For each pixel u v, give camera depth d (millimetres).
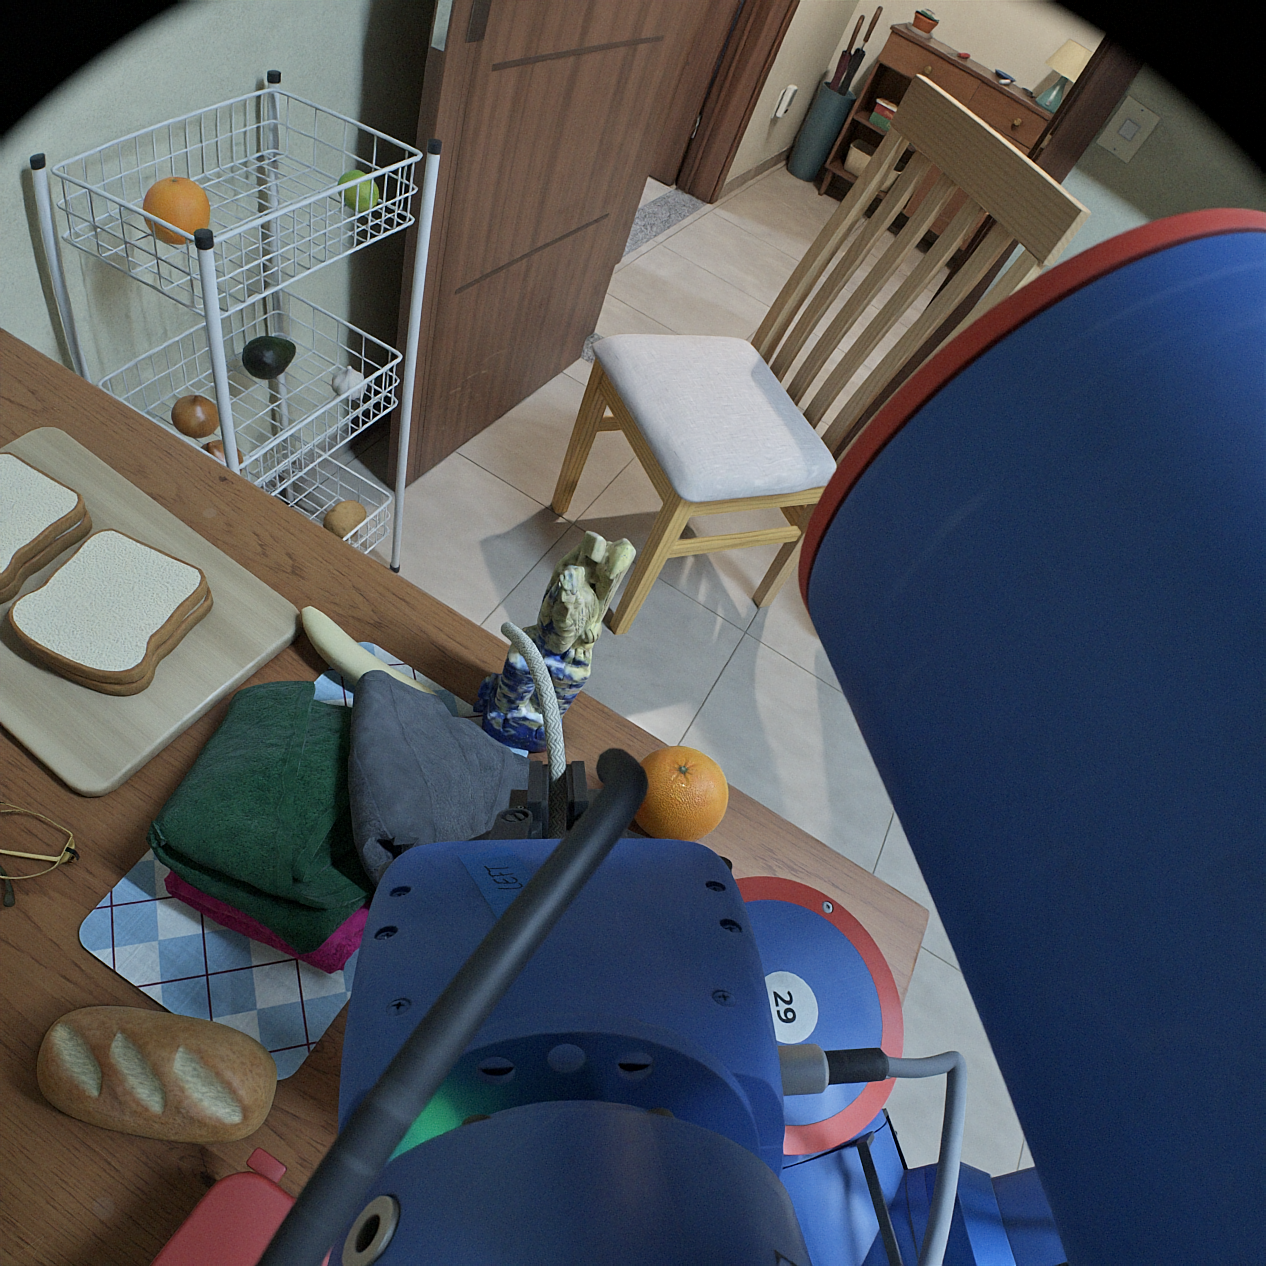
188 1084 381
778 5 2236
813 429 1448
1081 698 57
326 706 525
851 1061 165
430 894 189
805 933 331
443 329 1403
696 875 203
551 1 1009
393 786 451
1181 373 54
